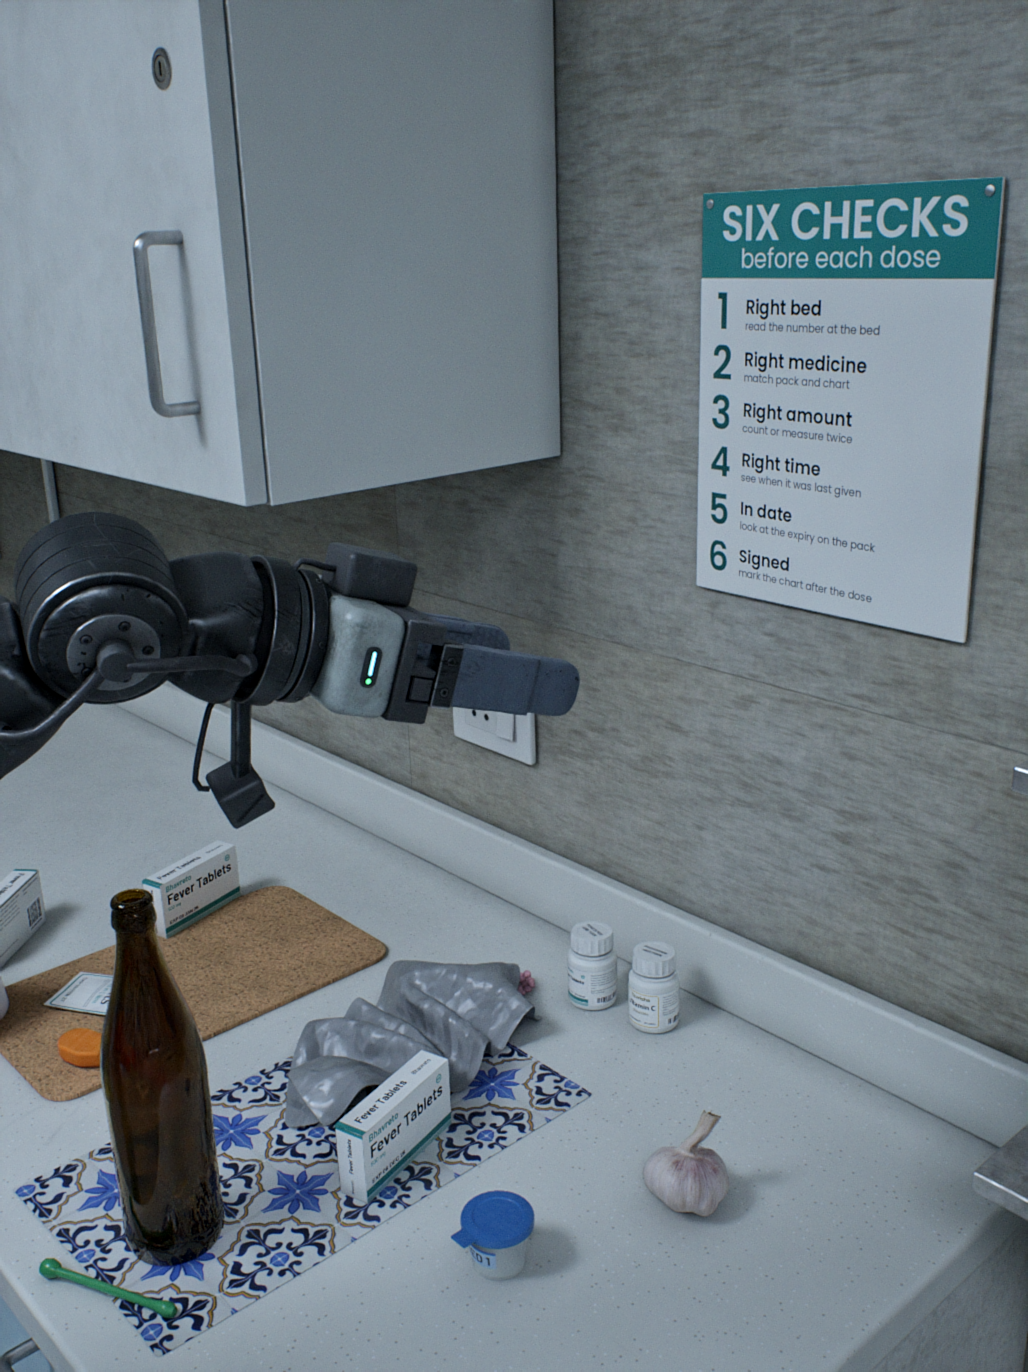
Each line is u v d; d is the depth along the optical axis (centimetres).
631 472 111.8
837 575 98.0
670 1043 111.6
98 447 113.2
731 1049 110.6
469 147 103.4
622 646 117.5
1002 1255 94.6
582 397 113.9
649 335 106.7
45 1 101.7
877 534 94.6
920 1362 88.9
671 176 101.4
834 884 106.0
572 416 115.4
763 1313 83.6
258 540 159.8
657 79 100.2
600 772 123.7
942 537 90.8
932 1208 92.0
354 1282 87.0
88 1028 115.5
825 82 90.0
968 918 97.3
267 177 92.5
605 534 115.8
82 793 166.6
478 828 136.9
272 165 92.5
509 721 129.5
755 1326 82.6
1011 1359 100.5
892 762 99.0
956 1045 98.4
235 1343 82.5
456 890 138.9
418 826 144.8
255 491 97.6
